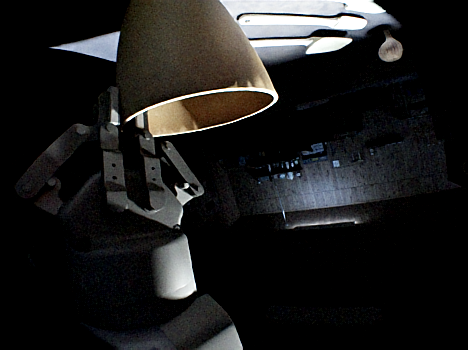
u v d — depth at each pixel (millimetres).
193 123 263
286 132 2797
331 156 4962
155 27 128
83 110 478
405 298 1796
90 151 133
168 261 106
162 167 177
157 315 91
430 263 2154
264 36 320
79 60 443
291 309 2114
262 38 326
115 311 84
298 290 2503
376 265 2539
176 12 129
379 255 2730
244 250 4009
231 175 6140
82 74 450
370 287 2179
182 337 88
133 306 87
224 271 3396
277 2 234
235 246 4280
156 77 125
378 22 311
